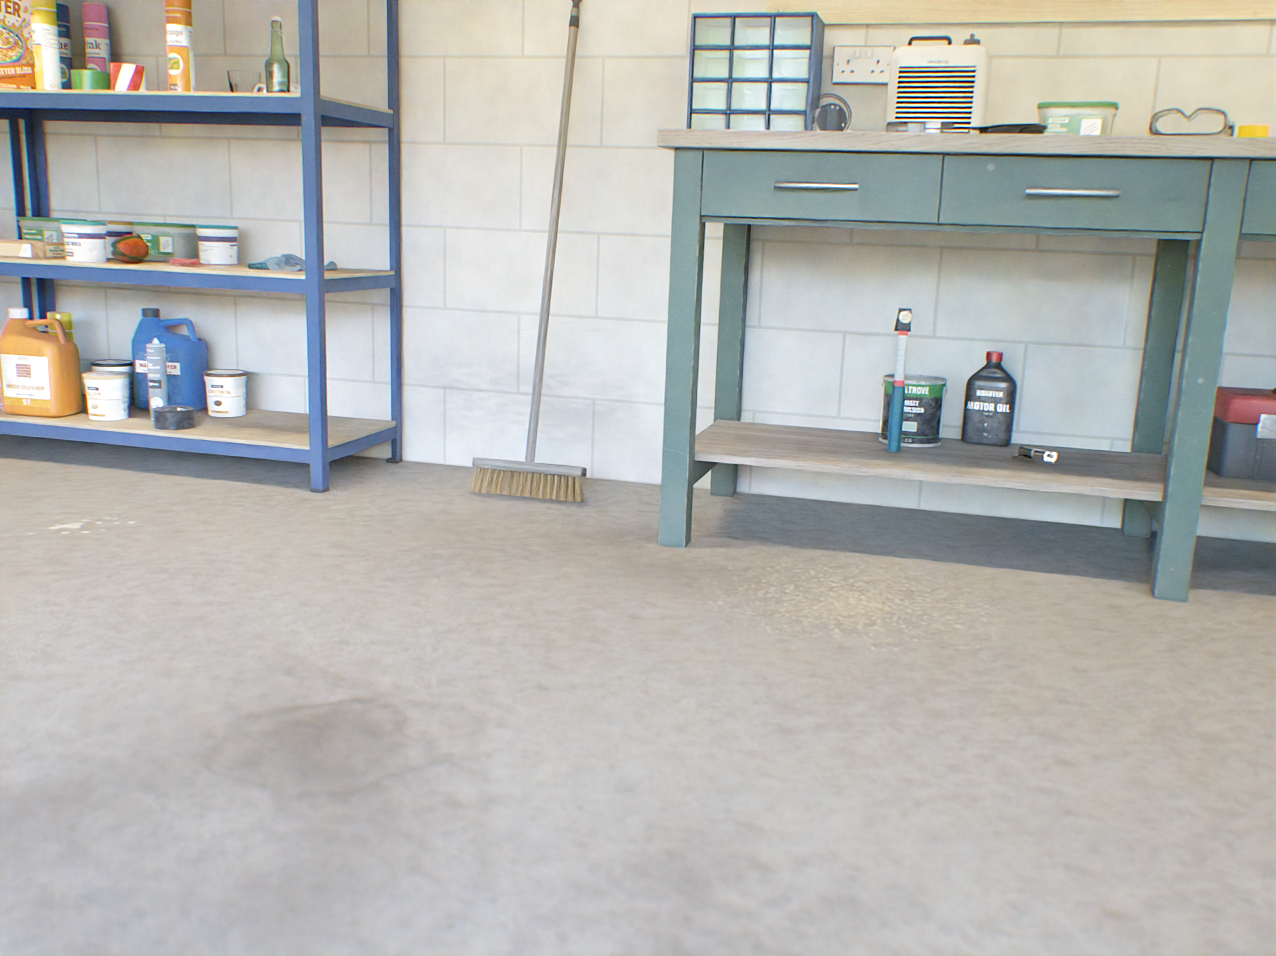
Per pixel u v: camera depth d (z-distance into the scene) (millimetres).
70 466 3274
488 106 3235
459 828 1422
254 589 2281
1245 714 1856
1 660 1889
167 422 3198
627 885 1313
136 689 1794
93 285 3680
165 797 1472
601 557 2582
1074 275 2927
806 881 1335
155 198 3563
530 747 1645
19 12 3224
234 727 1675
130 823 1408
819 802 1519
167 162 3528
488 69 3215
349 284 3111
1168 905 1316
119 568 2382
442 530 2755
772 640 2105
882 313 3066
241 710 1732
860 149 2380
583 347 3299
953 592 2425
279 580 2341
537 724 1720
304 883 1295
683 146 2472
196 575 2354
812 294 3104
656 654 2016
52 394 3300
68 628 2039
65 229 3170
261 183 3461
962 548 2765
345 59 3318
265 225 3484
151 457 3428
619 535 2768
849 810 1501
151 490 3036
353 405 3524
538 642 2052
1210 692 1941
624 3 3085
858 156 2412
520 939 1209
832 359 3123
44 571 2346
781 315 3136
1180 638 2198
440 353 3417
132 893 1266
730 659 2005
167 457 3436
